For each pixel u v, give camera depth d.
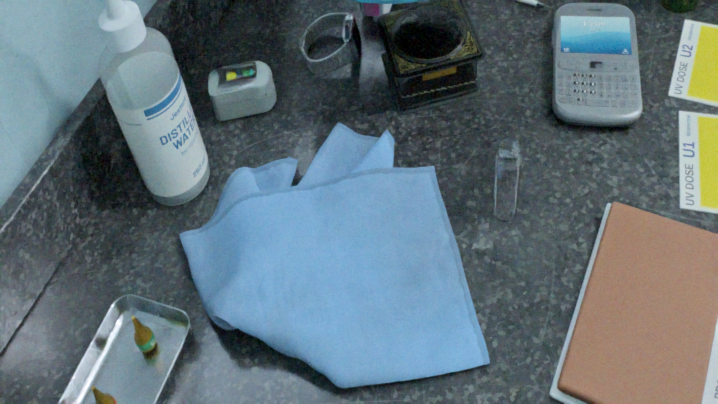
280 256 0.515
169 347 0.517
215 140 0.638
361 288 0.512
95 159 0.597
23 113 0.551
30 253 0.547
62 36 0.574
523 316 0.487
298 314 0.495
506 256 0.518
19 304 0.547
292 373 0.490
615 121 0.561
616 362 0.445
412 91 0.607
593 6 0.640
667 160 0.544
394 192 0.554
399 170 0.565
